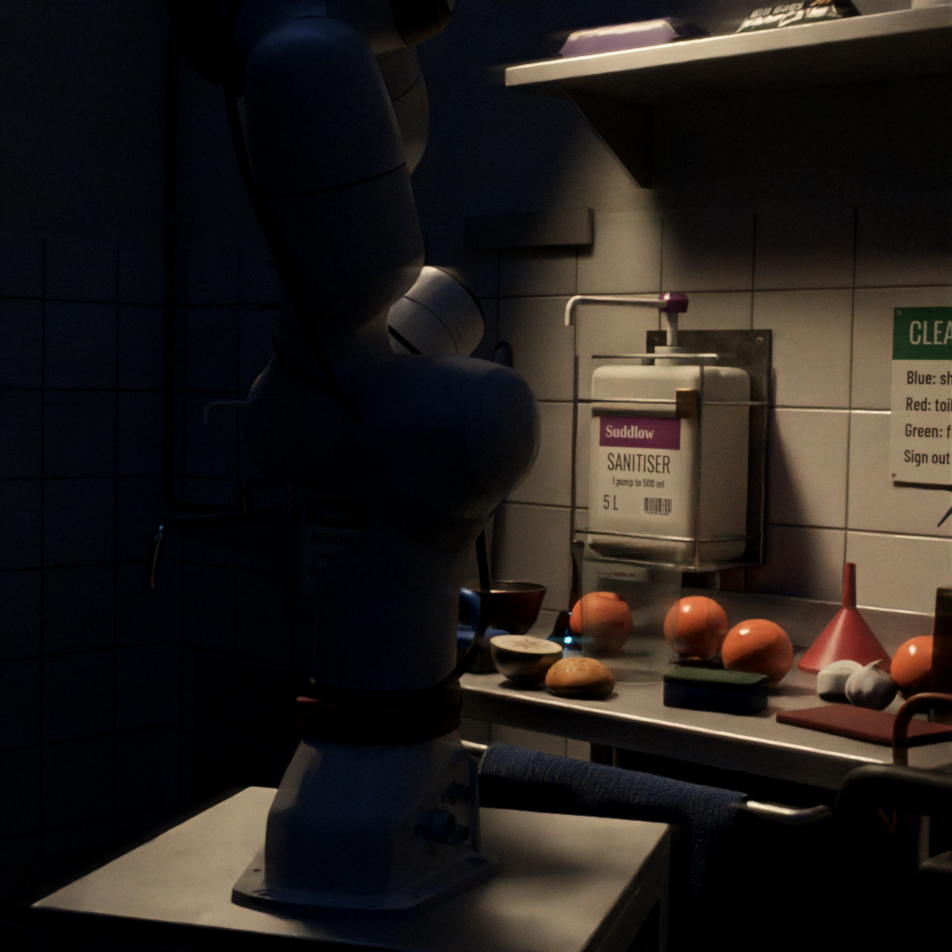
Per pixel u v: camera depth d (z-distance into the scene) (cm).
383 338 134.4
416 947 114.8
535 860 136.4
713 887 159.8
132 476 309.4
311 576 267.1
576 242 246.3
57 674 300.1
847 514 219.6
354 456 128.5
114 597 307.9
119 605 308.8
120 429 307.0
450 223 265.1
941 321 209.5
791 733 166.0
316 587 132.7
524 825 147.3
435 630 130.5
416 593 129.1
